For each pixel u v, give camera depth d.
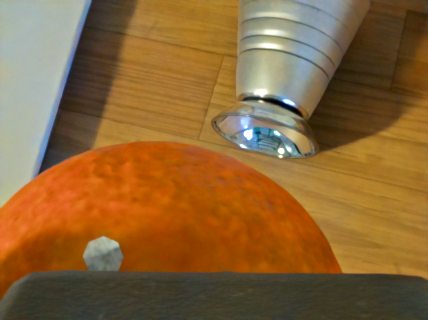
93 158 0.156
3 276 0.141
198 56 0.451
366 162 0.426
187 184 0.145
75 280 0.055
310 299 0.052
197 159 0.154
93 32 0.460
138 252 0.135
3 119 0.426
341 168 0.425
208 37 0.454
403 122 0.431
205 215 0.140
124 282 0.055
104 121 0.442
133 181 0.145
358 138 0.430
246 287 0.054
